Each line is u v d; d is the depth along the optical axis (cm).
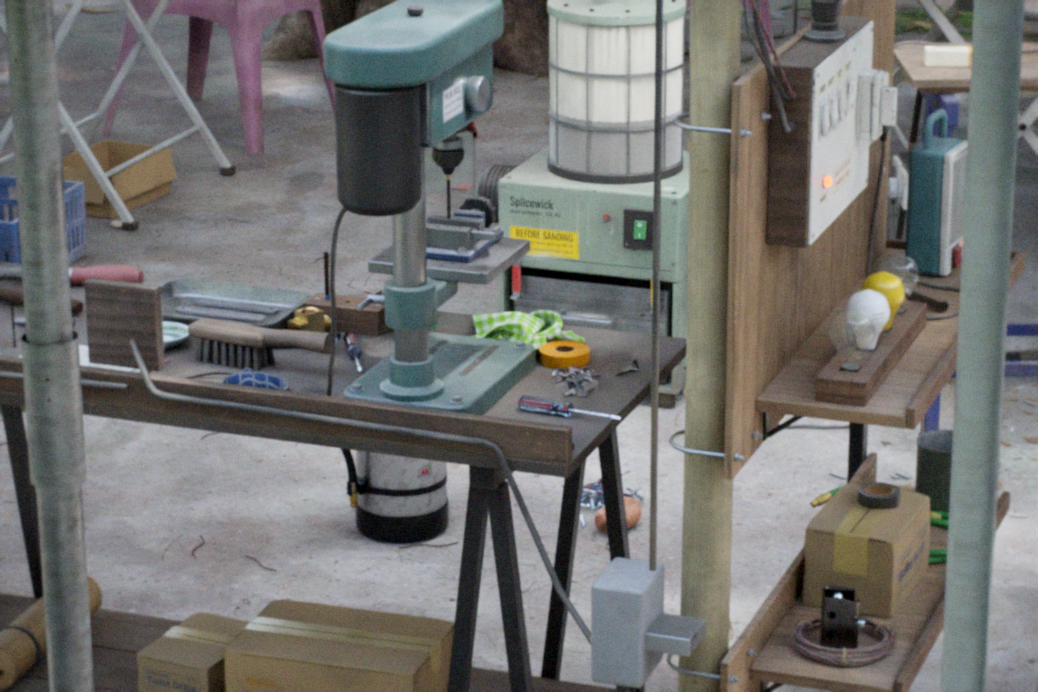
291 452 604.4
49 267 250.8
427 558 549.5
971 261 184.5
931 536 422.3
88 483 587.9
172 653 436.2
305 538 559.2
